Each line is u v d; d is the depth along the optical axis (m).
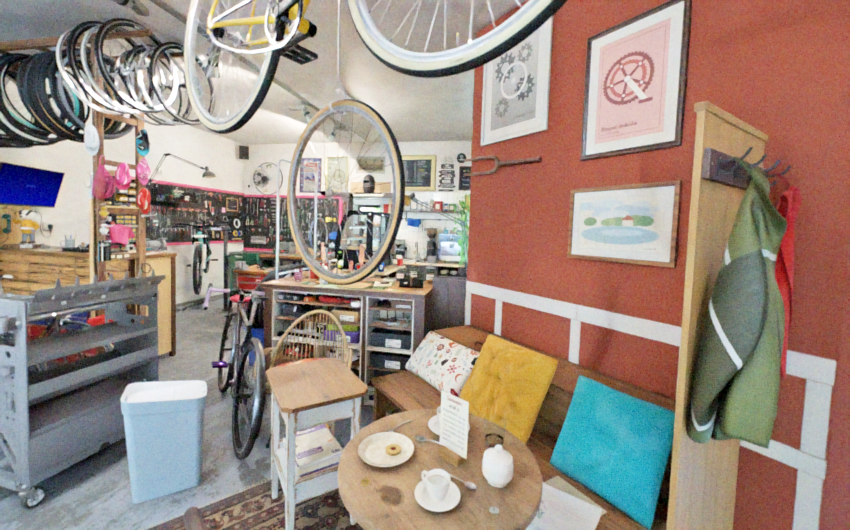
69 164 4.221
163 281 3.649
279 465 1.732
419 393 2.188
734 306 0.997
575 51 2.079
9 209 3.698
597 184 1.968
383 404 2.392
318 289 2.850
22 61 3.173
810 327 1.294
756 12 1.415
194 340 4.302
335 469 1.656
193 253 4.973
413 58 0.794
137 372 2.391
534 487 0.975
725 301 1.018
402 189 1.109
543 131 2.268
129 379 2.407
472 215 2.839
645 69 1.751
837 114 1.239
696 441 1.075
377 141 6.460
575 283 2.082
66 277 3.434
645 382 1.763
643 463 1.291
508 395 1.770
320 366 1.923
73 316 3.576
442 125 5.314
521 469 1.047
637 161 1.792
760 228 0.995
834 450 1.253
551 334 2.221
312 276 3.278
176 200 5.266
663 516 1.290
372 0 2.439
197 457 1.926
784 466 1.352
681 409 1.107
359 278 1.245
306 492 1.585
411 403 2.060
